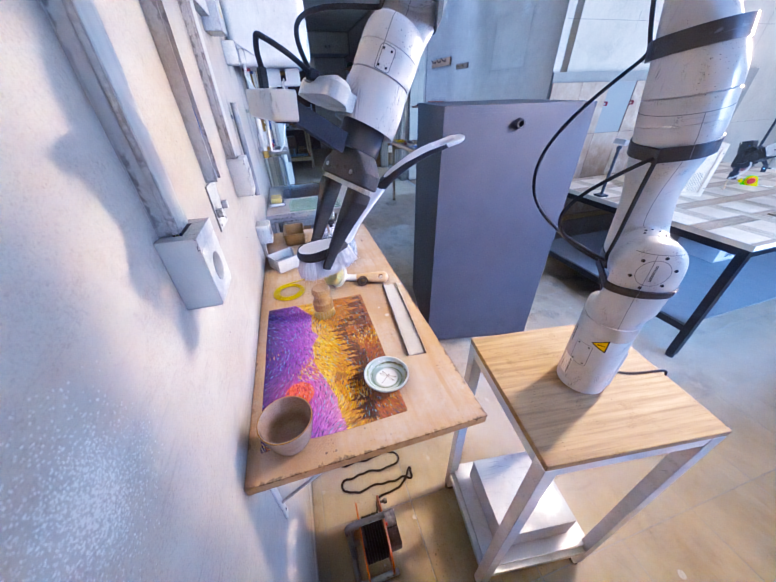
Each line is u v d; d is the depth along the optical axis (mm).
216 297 394
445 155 1204
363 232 1323
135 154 304
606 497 1142
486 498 943
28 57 217
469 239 1428
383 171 6021
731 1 318
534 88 2192
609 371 562
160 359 309
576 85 2089
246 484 473
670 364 1676
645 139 387
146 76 405
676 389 606
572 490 1165
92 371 219
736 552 1000
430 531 1068
